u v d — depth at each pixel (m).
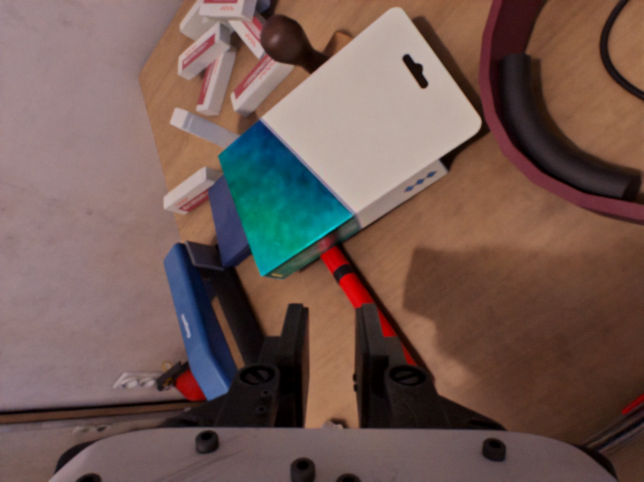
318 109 0.252
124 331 1.022
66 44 0.507
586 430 0.165
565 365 0.174
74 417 1.185
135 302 0.952
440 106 0.213
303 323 0.138
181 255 0.314
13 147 0.578
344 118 0.241
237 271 0.331
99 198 0.700
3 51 0.486
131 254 0.830
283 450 0.073
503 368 0.190
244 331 0.302
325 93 0.251
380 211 0.237
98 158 0.643
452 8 0.245
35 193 0.646
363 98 0.237
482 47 0.193
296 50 0.251
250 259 0.324
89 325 0.951
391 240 0.243
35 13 0.470
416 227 0.234
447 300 0.214
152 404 1.411
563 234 0.184
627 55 0.180
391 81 0.229
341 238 0.249
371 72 0.237
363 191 0.227
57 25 0.488
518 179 0.202
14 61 0.498
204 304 0.289
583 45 0.193
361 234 0.258
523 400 0.182
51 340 0.939
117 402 1.301
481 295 0.203
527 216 0.196
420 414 0.095
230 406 0.098
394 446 0.074
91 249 0.779
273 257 0.251
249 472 0.067
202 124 0.308
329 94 0.249
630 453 0.154
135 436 0.079
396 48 0.231
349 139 0.237
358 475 0.066
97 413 1.229
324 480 0.065
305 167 0.250
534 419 0.178
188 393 1.140
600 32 0.189
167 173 0.441
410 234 0.236
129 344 1.075
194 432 0.080
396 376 0.111
